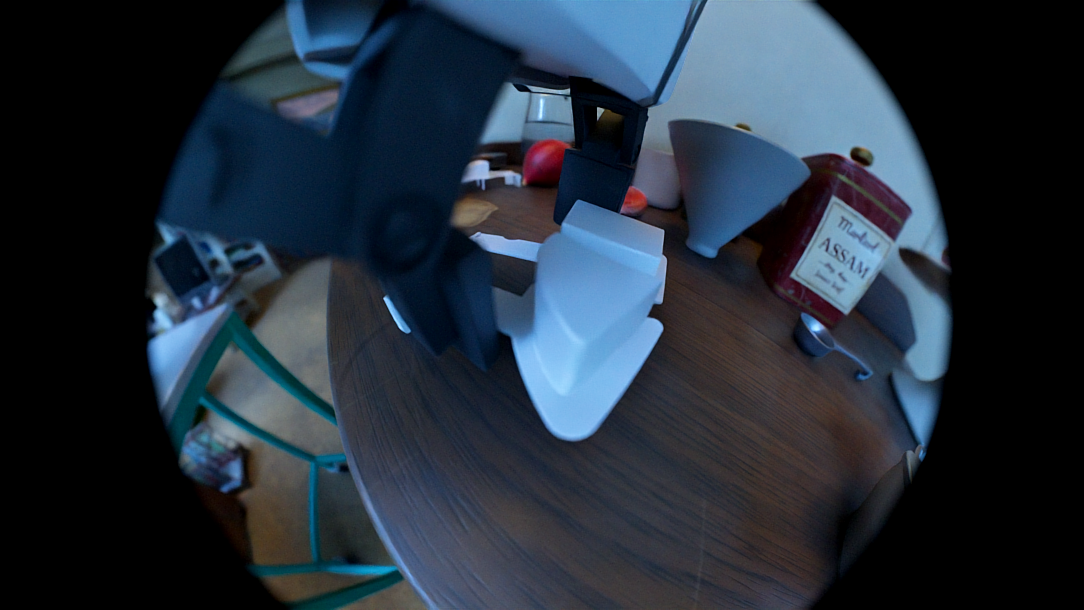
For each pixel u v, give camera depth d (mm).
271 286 1315
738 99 177
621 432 53
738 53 126
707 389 63
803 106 108
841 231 65
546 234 151
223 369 517
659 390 63
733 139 75
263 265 1233
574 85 53
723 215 117
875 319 108
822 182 67
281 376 194
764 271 143
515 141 505
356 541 325
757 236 241
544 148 251
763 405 55
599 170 79
